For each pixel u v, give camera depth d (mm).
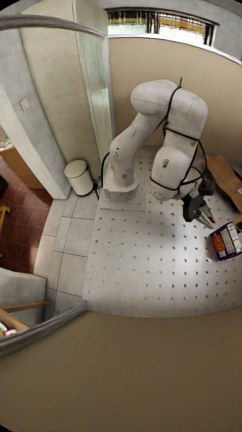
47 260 1270
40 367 80
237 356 96
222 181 657
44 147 968
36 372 67
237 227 496
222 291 442
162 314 424
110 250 531
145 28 491
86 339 206
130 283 489
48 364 93
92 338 216
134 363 138
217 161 690
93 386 74
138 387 79
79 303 1102
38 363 86
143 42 239
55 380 66
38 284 1029
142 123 385
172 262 507
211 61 248
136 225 573
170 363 132
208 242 534
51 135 1016
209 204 612
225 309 406
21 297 773
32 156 922
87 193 1567
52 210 1514
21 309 659
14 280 730
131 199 606
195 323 322
